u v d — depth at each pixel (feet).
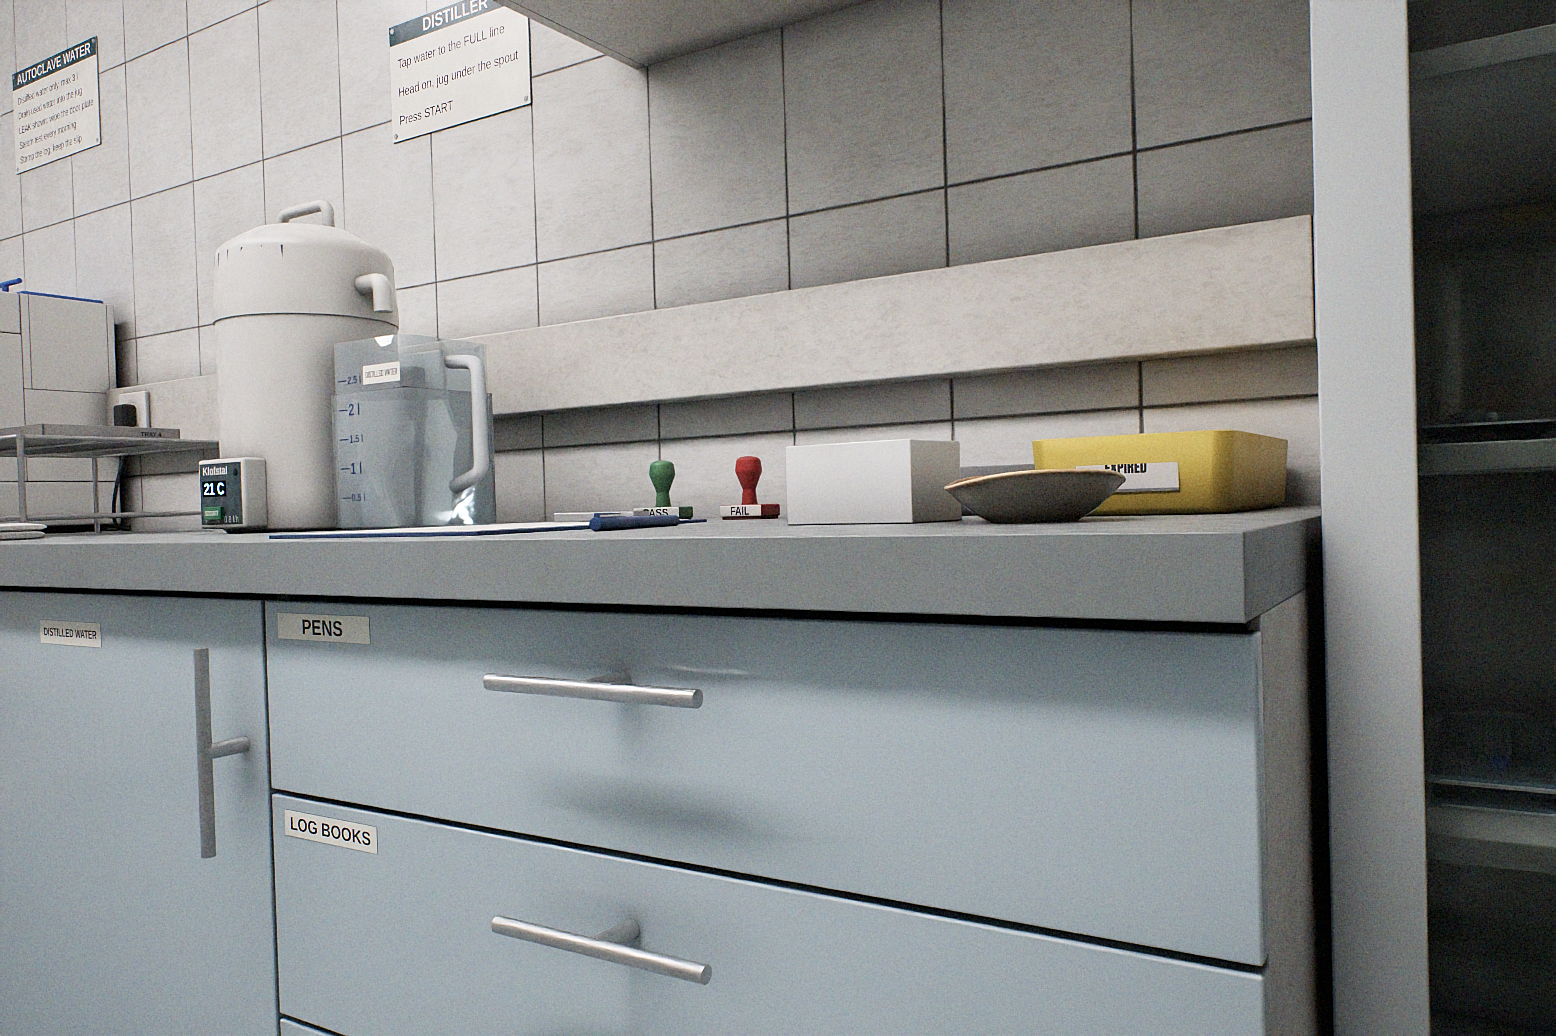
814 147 4.276
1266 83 3.435
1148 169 3.627
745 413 4.477
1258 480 2.942
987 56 3.903
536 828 2.459
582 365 4.723
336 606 2.800
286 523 4.257
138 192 6.733
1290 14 3.394
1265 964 1.731
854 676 2.030
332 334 4.311
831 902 2.069
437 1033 2.648
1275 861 1.784
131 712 3.315
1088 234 3.735
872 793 2.018
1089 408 3.750
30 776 3.647
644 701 2.126
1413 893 2.033
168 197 6.568
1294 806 1.959
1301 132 3.388
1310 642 2.163
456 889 2.599
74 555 3.321
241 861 3.044
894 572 1.902
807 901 2.096
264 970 3.003
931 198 4.029
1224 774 1.699
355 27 5.652
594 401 4.693
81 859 3.491
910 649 1.970
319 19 5.798
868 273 4.171
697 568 2.119
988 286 3.766
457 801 2.589
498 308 5.181
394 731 2.698
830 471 2.766
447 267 5.351
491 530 2.835
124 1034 3.387
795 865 2.108
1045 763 1.846
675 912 2.262
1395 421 2.027
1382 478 2.041
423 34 5.378
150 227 6.676
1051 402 3.818
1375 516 2.048
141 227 6.727
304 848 2.896
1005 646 1.877
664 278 4.671
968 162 3.951
